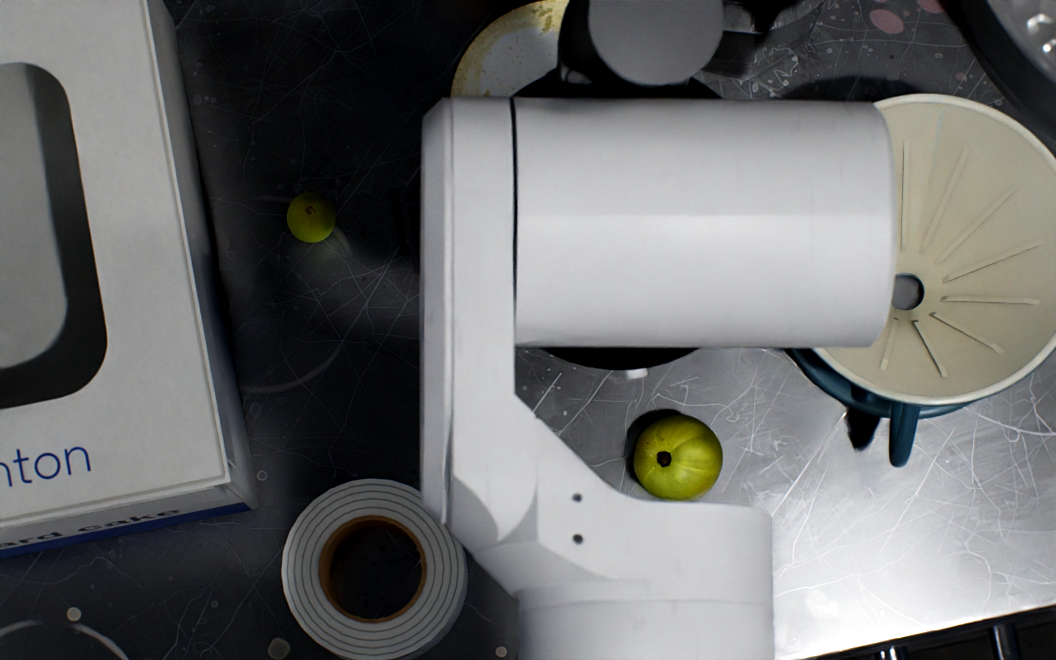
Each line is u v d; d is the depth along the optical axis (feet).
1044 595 3.246
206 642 3.256
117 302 2.994
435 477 2.125
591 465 3.288
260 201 3.360
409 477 3.290
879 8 3.391
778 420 3.294
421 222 2.267
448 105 2.190
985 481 3.274
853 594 3.252
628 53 2.130
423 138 2.202
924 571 3.255
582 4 2.200
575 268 2.143
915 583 3.252
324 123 3.377
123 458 2.960
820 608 3.249
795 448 3.287
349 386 3.313
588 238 2.136
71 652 3.257
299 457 3.297
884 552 3.260
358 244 3.347
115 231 3.009
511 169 2.138
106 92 3.040
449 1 3.404
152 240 3.006
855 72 3.376
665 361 2.435
